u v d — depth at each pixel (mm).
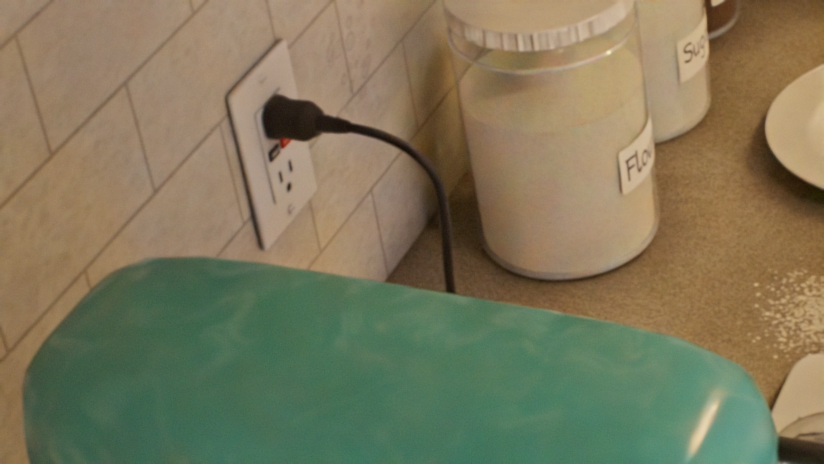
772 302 1515
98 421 944
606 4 1456
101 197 1238
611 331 927
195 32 1302
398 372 919
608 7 1453
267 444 912
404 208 1591
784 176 1634
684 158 1665
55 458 970
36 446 978
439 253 1600
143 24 1250
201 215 1338
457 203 1648
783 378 1451
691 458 872
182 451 930
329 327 948
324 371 925
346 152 1497
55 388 955
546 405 893
